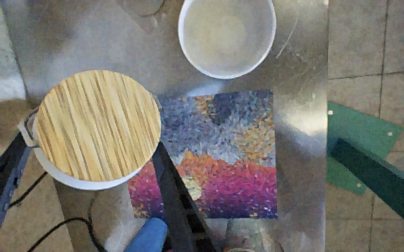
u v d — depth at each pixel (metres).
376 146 1.087
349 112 1.067
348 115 1.071
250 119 0.358
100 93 0.088
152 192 0.422
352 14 0.975
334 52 1.023
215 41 0.335
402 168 1.105
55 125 0.079
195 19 0.310
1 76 0.373
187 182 0.405
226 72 0.304
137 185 0.423
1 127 0.368
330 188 1.188
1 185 0.084
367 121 1.064
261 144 0.365
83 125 0.084
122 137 0.090
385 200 0.711
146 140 0.095
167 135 0.387
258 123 0.357
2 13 0.381
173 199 0.115
